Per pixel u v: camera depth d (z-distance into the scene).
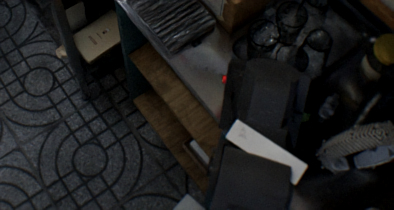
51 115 2.077
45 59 2.225
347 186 1.064
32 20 2.344
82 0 2.136
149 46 1.713
